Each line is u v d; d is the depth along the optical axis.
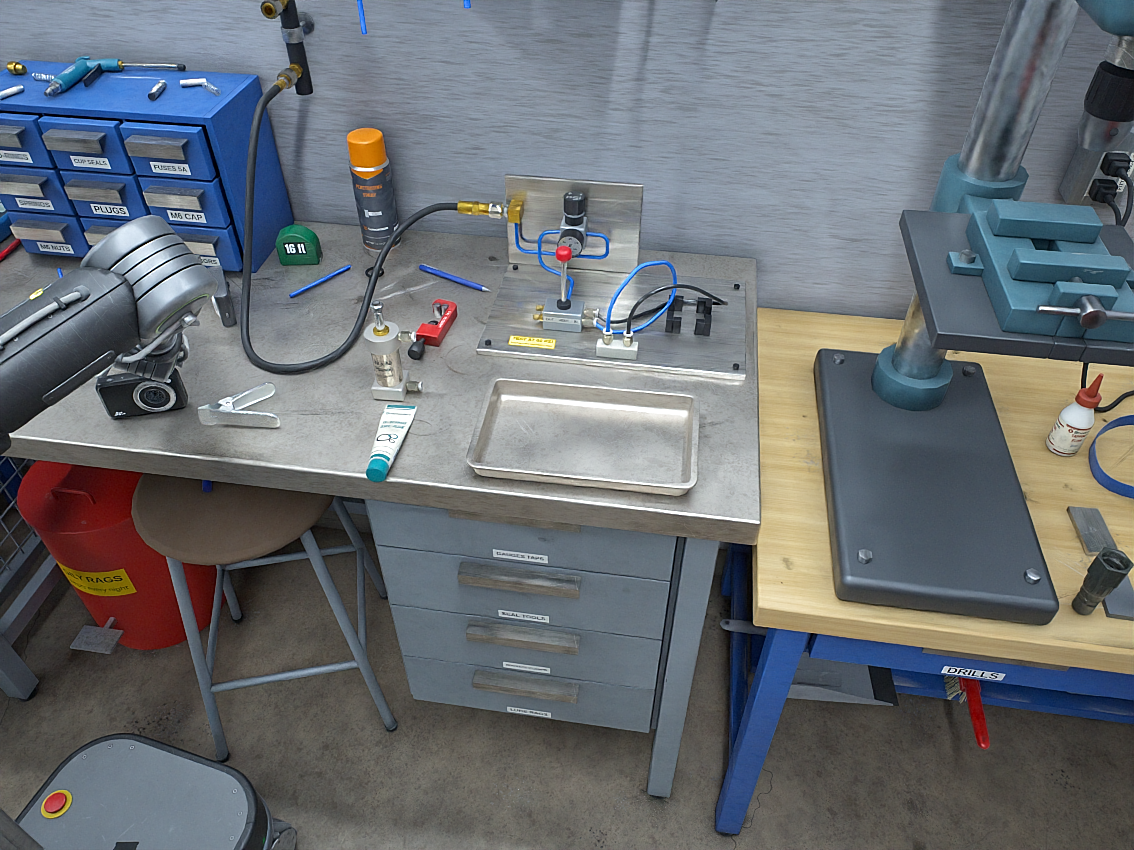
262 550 1.356
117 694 1.840
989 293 0.839
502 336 1.287
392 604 1.357
